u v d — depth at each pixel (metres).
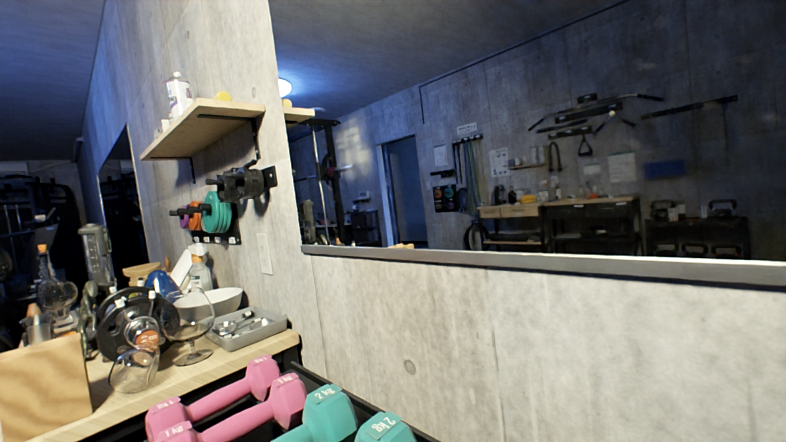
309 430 0.416
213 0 1.027
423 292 0.564
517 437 0.472
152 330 0.739
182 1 1.224
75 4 2.321
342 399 0.432
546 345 0.426
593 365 0.390
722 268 0.295
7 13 2.327
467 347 0.514
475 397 0.515
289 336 0.860
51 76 3.320
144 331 0.730
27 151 6.026
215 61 1.076
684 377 0.332
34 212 5.616
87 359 0.868
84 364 0.609
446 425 0.565
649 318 0.346
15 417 0.545
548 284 0.415
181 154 1.306
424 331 0.574
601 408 0.389
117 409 0.617
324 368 0.829
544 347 0.428
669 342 0.337
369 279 0.661
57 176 7.001
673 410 0.341
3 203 6.065
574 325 0.399
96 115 3.554
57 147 6.006
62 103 4.033
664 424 0.348
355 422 0.426
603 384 0.385
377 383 0.685
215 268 1.342
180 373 0.723
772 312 0.284
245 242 1.087
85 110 4.331
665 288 0.334
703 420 0.326
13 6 2.265
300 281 0.860
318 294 0.805
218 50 1.047
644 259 0.334
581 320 0.393
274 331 0.871
